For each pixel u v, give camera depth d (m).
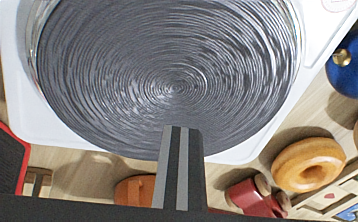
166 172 0.099
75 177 0.387
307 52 0.263
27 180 0.342
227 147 0.311
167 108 0.255
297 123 0.395
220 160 0.354
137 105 0.246
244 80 0.249
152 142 0.283
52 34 0.187
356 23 0.296
